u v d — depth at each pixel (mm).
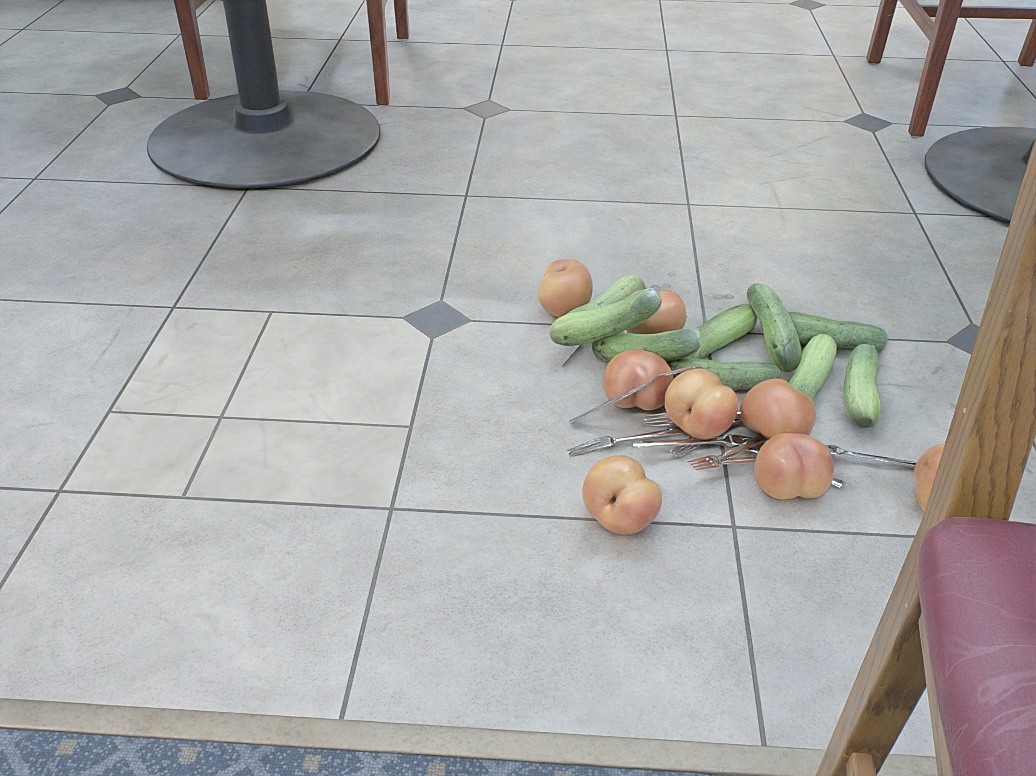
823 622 1047
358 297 1533
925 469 1169
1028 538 486
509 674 992
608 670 997
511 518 1163
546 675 992
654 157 1939
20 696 966
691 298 1541
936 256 1650
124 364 1391
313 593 1071
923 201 1804
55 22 2530
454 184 1838
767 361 1413
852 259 1639
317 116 1999
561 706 964
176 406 1319
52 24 2517
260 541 1130
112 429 1281
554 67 2316
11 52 2357
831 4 2714
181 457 1240
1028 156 1835
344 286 1557
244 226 1705
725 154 1953
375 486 1202
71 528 1143
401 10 2396
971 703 423
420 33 2493
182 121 1993
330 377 1372
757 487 1208
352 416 1306
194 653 1008
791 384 1311
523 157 1932
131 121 2048
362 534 1140
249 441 1265
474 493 1195
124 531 1140
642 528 1114
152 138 1938
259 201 1778
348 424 1293
